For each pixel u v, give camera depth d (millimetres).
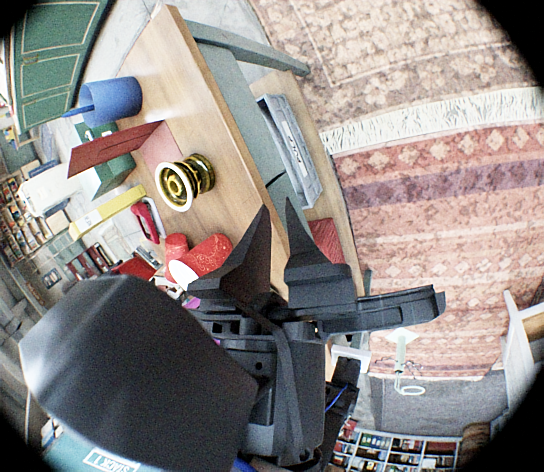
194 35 244
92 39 1094
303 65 692
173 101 280
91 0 666
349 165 895
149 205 461
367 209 961
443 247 828
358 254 1122
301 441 56
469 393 1172
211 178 315
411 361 960
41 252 4894
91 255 4775
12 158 4065
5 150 3807
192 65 232
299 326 74
